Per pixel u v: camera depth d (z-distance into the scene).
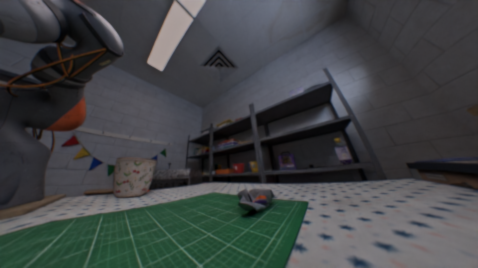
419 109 0.773
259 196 0.279
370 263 0.088
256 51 1.819
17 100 0.280
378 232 0.126
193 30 1.458
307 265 0.099
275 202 0.313
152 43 1.548
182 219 0.230
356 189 0.342
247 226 0.189
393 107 0.883
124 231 0.170
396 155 0.805
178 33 1.435
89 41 0.302
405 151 0.776
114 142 1.557
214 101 2.994
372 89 1.013
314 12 1.322
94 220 0.203
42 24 0.201
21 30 0.186
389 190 0.274
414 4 0.654
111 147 1.511
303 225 0.178
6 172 0.248
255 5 1.248
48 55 0.277
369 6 0.965
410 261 0.083
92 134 1.374
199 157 2.393
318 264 0.098
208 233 0.172
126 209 0.298
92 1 1.014
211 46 1.691
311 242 0.132
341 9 1.279
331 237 0.135
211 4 1.215
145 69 1.945
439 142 0.674
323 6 1.258
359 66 1.128
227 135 2.204
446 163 0.324
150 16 1.244
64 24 0.242
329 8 1.275
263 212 0.248
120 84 1.816
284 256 0.112
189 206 0.325
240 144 1.407
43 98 0.321
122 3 1.079
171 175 1.124
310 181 1.175
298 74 1.602
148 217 0.238
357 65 1.144
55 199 0.328
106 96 1.612
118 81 1.800
